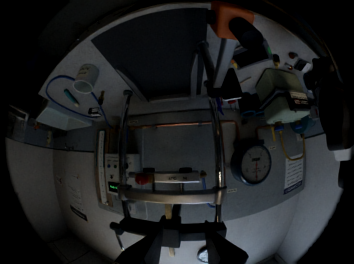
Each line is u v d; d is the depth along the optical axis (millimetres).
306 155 492
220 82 159
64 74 206
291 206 467
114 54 221
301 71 184
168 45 225
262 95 338
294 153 525
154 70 322
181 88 440
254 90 422
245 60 241
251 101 432
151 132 687
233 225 549
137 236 600
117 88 396
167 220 306
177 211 443
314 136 396
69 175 780
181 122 629
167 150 653
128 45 204
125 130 398
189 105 614
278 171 529
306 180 431
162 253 542
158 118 700
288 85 222
